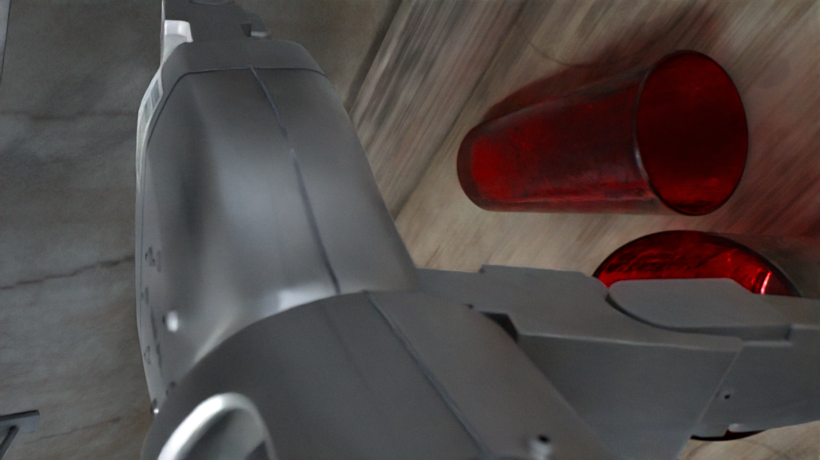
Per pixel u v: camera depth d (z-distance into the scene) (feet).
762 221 1.114
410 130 1.601
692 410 0.381
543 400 0.250
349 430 0.232
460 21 1.423
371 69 1.462
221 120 0.385
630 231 1.299
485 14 1.435
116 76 1.298
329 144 0.380
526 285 0.408
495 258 1.567
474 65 1.529
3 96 1.241
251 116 0.387
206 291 0.342
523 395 0.247
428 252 1.742
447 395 0.237
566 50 1.384
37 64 1.222
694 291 0.408
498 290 0.403
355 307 0.283
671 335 0.370
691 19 1.184
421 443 0.221
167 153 0.408
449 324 0.278
